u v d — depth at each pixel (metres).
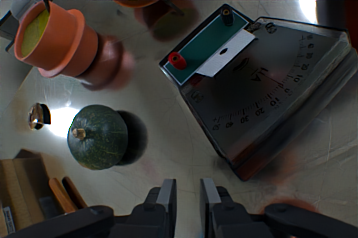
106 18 0.265
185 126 0.207
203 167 0.196
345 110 0.156
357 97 0.153
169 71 0.198
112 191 0.226
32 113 0.281
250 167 0.104
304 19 0.177
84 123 0.192
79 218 0.057
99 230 0.057
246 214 0.062
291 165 0.169
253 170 0.107
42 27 0.196
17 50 0.195
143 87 0.228
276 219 0.057
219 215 0.064
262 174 0.177
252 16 0.197
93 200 0.235
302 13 0.179
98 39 0.264
